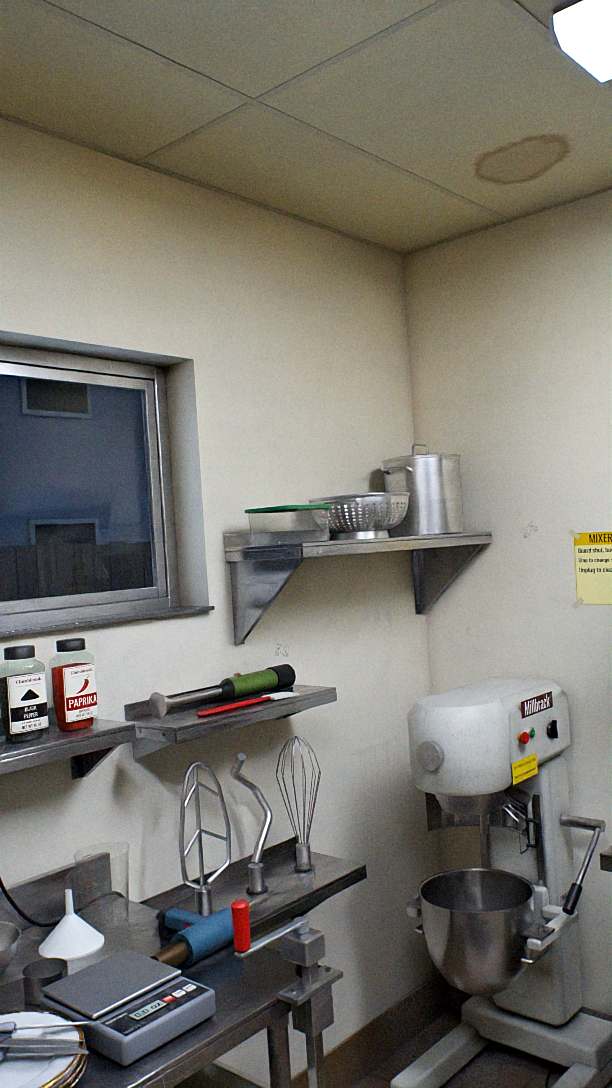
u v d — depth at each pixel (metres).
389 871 3.059
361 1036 2.890
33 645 1.966
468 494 3.163
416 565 3.267
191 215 2.534
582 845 2.931
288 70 1.974
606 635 2.851
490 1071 2.875
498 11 1.803
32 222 2.149
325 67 1.968
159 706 2.266
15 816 2.036
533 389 2.985
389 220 2.939
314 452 2.879
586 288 2.852
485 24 1.846
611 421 2.815
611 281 2.798
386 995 3.012
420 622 3.274
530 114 2.256
